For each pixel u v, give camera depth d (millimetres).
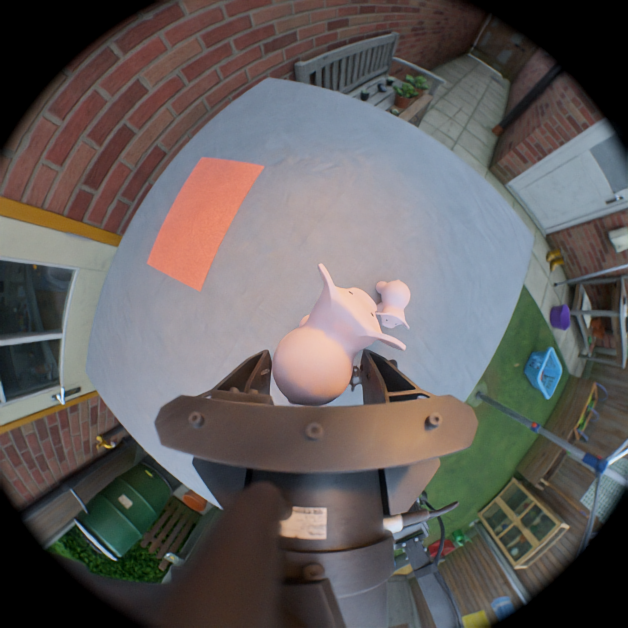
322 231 398
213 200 403
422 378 402
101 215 340
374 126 375
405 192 384
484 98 1046
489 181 1182
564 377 1205
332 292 110
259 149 394
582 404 806
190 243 411
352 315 105
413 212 386
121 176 323
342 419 53
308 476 51
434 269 390
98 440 683
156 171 427
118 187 339
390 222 390
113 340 441
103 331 443
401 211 387
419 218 386
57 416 348
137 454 1370
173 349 428
